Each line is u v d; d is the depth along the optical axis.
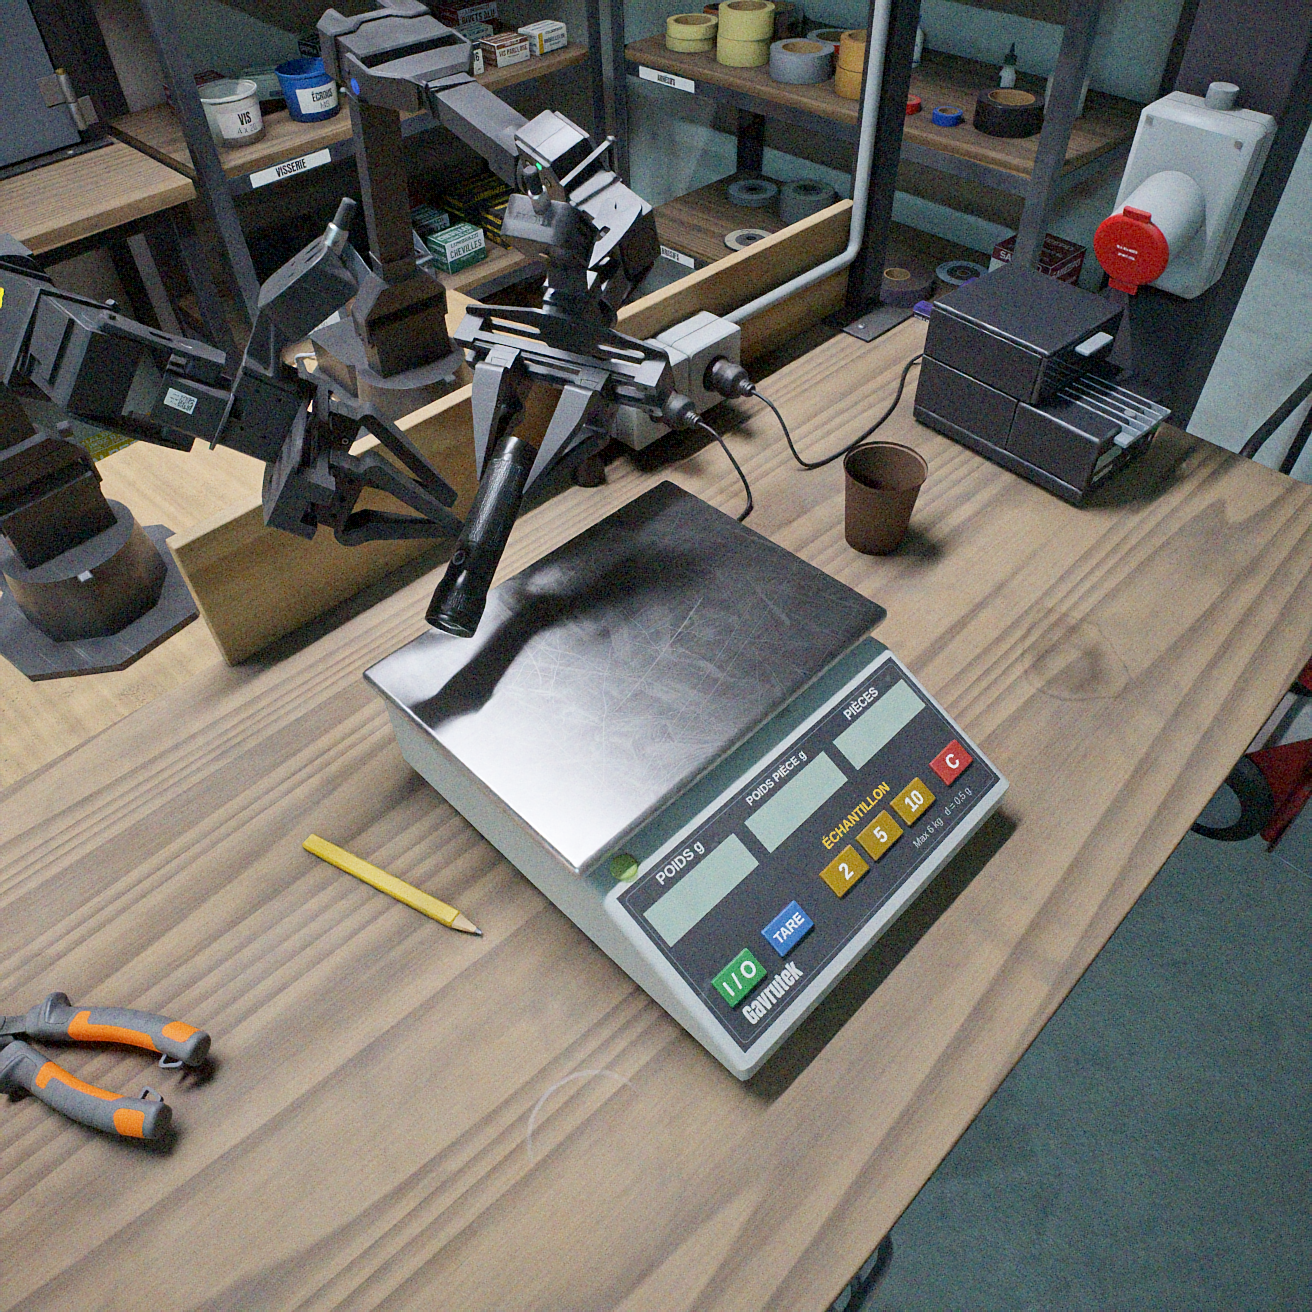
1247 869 1.687
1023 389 0.901
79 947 0.641
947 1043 0.587
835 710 0.656
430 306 1.070
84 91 1.666
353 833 0.698
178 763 0.744
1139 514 0.918
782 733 0.640
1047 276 0.960
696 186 2.727
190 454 1.134
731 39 1.932
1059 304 0.921
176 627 0.932
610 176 0.693
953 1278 1.282
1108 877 0.660
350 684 0.795
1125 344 1.008
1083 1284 1.271
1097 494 0.940
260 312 0.519
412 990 0.618
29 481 0.842
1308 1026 1.496
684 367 0.947
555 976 0.623
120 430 0.522
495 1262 0.513
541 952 0.634
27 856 0.689
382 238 0.975
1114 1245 1.301
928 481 0.958
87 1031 0.580
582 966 0.627
